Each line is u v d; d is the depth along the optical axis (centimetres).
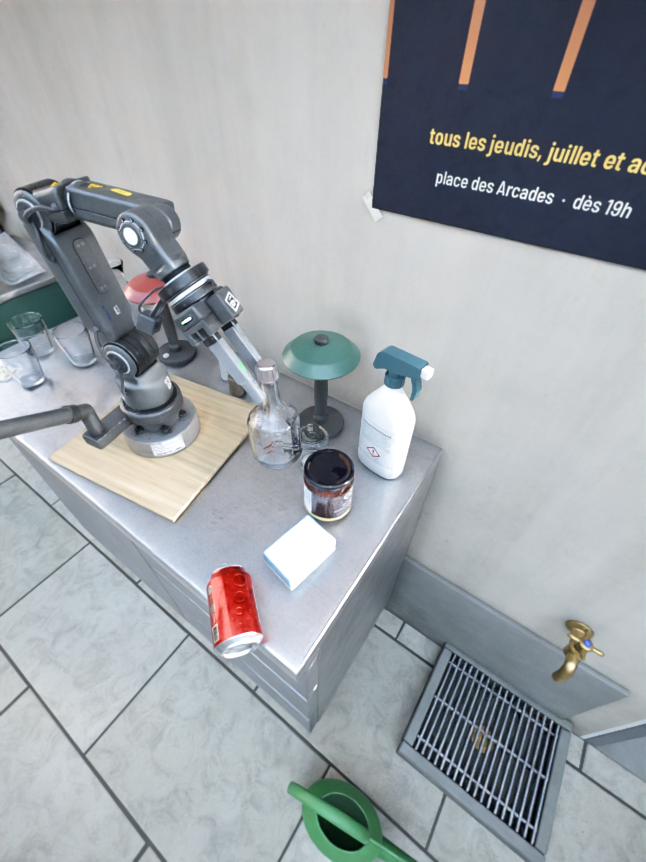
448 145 49.9
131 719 122.3
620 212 44.2
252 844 103.9
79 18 71.8
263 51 56.5
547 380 60.6
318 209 66.3
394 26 46.0
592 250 47.7
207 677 130.3
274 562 60.7
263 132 63.9
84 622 141.9
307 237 70.9
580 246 48.1
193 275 45.8
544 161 45.4
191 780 112.6
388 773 114.1
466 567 102.4
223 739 119.1
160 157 80.3
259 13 53.9
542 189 47.0
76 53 77.1
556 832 106.0
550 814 103.4
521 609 99.2
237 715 123.2
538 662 106.3
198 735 119.7
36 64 85.5
